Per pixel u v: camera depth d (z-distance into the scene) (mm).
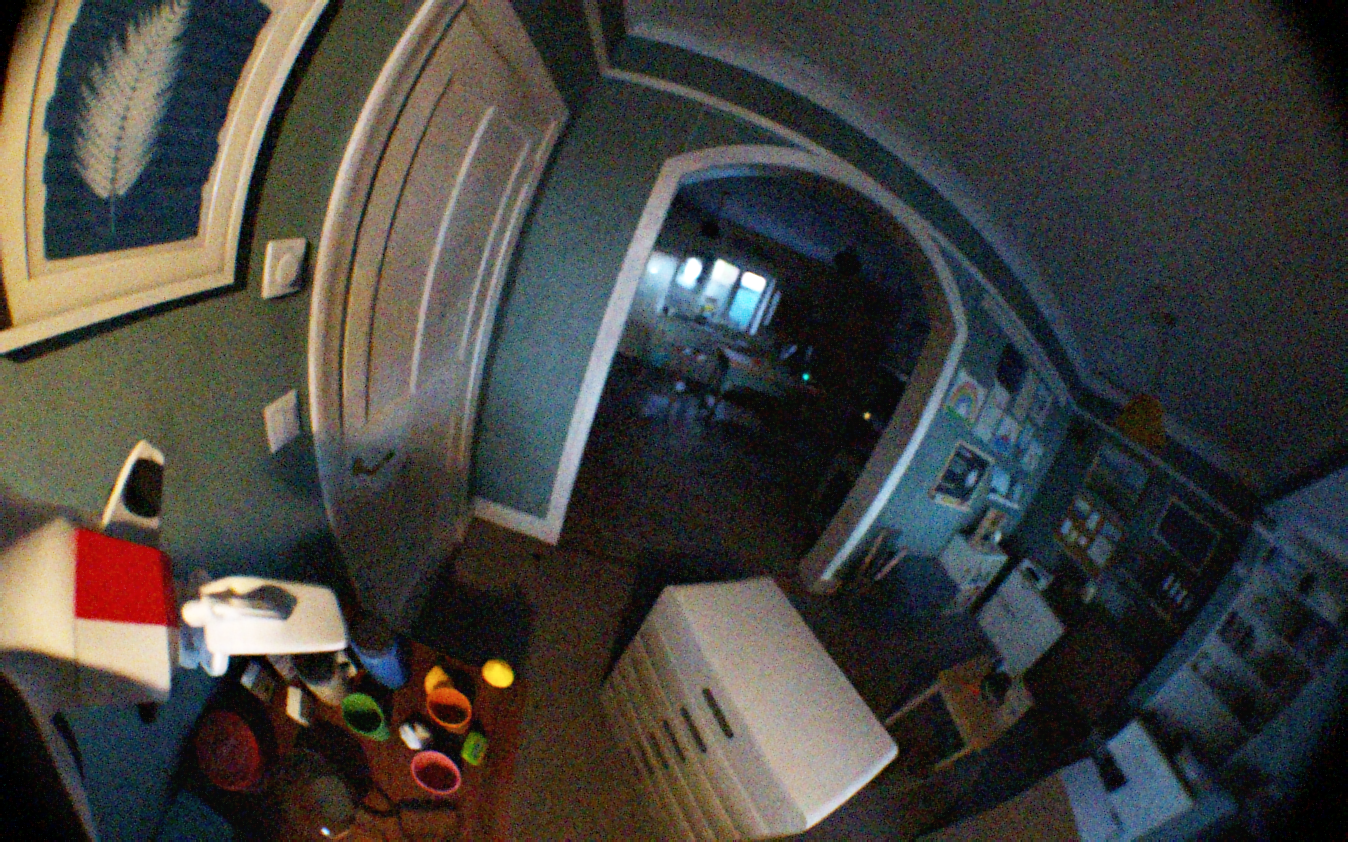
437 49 318
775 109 1265
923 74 699
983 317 1678
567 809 653
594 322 1625
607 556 2123
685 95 1230
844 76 1018
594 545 2174
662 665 895
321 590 104
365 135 302
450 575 1499
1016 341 1745
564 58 781
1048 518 2127
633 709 974
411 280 722
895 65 749
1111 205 412
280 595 75
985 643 1977
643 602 1878
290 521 395
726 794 510
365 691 321
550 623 1522
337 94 199
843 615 2175
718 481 3534
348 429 602
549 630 1481
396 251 605
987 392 1880
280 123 138
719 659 740
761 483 3816
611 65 1146
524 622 1462
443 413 1204
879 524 2199
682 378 6476
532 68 649
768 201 3849
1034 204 913
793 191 3112
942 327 1838
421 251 712
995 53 340
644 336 6207
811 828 642
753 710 607
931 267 1583
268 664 208
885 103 1059
